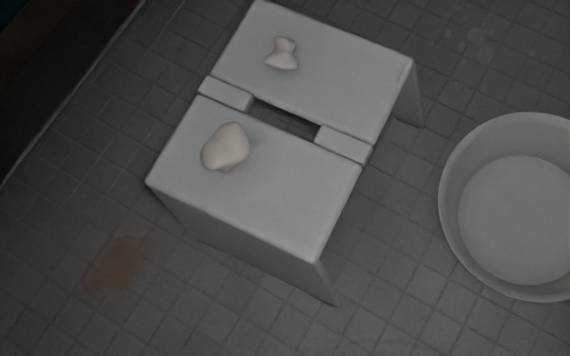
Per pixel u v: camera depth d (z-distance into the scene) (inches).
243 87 29.32
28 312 35.81
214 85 29.39
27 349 35.07
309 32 30.15
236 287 35.74
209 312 35.32
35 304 35.95
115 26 42.18
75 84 40.74
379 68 29.27
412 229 36.45
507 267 35.26
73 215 37.75
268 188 27.43
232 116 28.76
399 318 34.70
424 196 37.12
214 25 42.05
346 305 35.09
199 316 35.26
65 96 40.46
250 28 30.39
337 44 29.84
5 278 36.58
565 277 34.35
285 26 30.33
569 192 36.63
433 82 39.76
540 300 31.10
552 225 35.99
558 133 35.17
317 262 26.60
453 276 35.38
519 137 36.11
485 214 36.41
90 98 40.54
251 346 34.55
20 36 42.50
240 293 35.61
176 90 40.44
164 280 36.09
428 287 35.23
